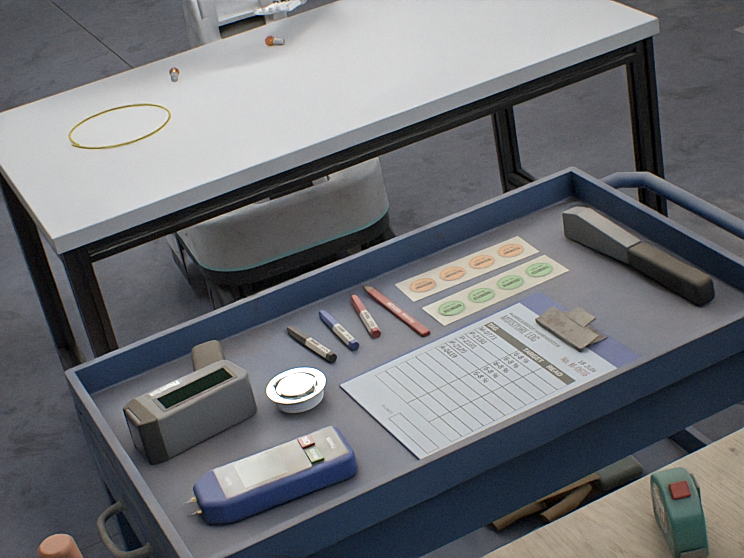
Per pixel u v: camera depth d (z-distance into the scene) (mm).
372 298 2001
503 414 1701
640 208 1997
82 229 2516
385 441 1702
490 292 1954
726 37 4791
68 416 3478
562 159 4215
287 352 1917
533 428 1632
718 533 1397
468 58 2884
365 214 3538
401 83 2833
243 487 1617
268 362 1904
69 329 3318
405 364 1833
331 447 1653
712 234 3679
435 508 1652
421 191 4199
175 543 1536
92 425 1818
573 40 2866
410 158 4412
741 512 1418
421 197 4165
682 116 4321
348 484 1643
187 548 1526
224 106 2897
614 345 1786
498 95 2804
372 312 1968
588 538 1424
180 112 2912
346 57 3015
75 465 3290
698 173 3984
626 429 1744
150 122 2894
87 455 3317
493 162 4281
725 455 1498
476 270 2016
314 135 2686
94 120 2961
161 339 1930
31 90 5589
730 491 1448
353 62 2982
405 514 1634
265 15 3376
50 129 2961
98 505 3140
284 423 1773
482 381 1769
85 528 3076
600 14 2964
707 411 1798
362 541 1620
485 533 2064
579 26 2927
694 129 4229
